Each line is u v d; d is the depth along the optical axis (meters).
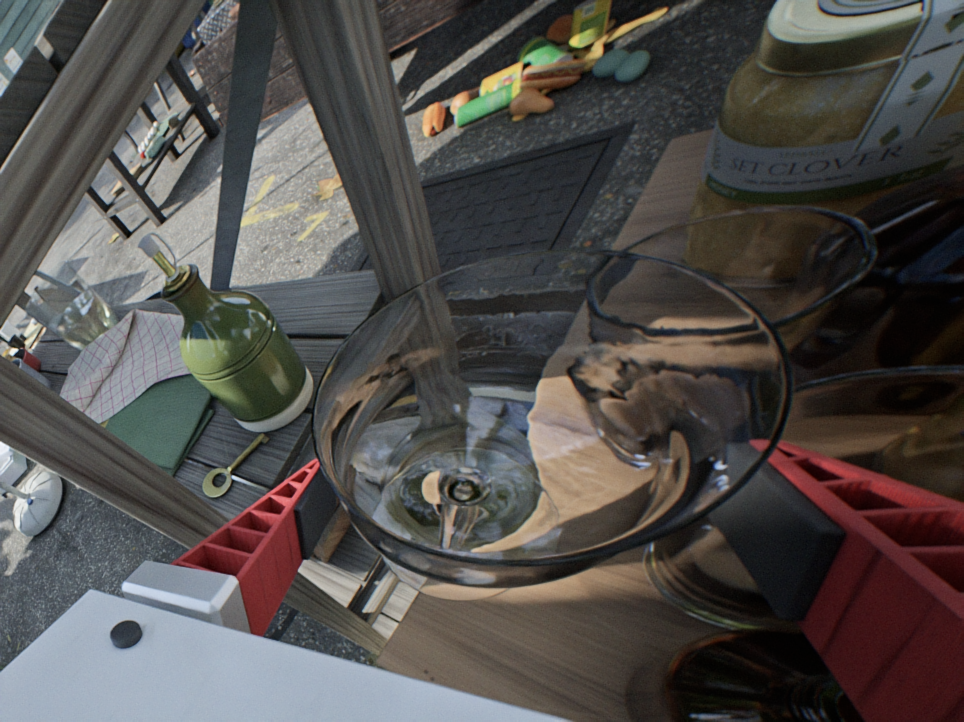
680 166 0.250
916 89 0.125
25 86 0.164
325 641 0.983
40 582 2.057
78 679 0.065
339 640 0.959
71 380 0.768
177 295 0.287
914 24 0.118
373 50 0.209
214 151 2.645
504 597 0.243
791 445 0.057
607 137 0.910
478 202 1.110
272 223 1.832
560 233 0.916
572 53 1.041
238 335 0.297
